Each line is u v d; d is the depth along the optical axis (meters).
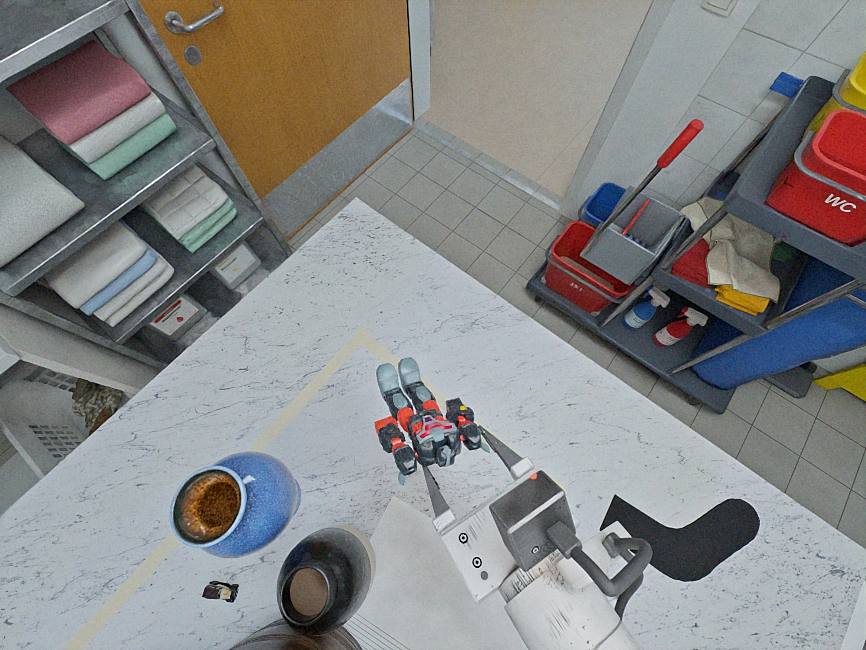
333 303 0.908
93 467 0.773
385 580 0.693
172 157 1.106
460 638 0.659
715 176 1.418
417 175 2.181
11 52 0.733
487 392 0.823
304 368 0.848
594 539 0.282
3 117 1.086
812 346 1.117
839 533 0.714
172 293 1.343
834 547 0.705
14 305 0.978
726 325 1.475
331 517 0.734
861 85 0.947
